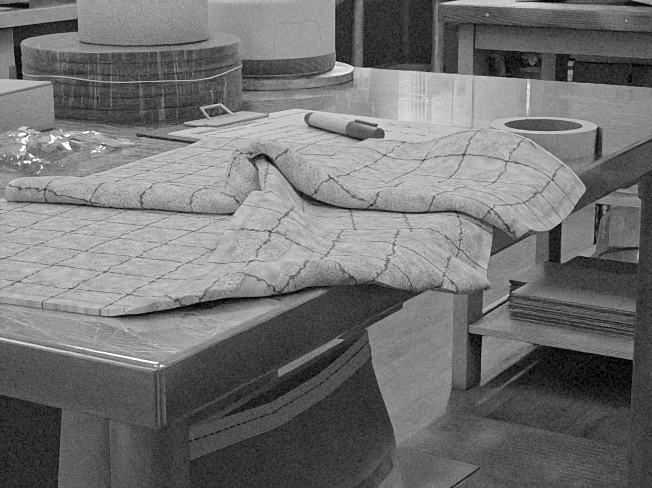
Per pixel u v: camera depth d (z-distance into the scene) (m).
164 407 0.784
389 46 6.234
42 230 1.059
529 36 3.097
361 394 1.321
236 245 0.961
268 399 1.206
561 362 3.559
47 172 1.300
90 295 0.893
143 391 0.784
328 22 1.882
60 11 3.334
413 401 3.294
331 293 0.930
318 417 1.258
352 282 0.935
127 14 1.606
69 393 0.813
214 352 0.820
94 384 0.802
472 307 3.336
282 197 1.061
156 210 1.122
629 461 1.852
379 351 3.648
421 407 3.256
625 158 1.409
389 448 1.317
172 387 0.788
